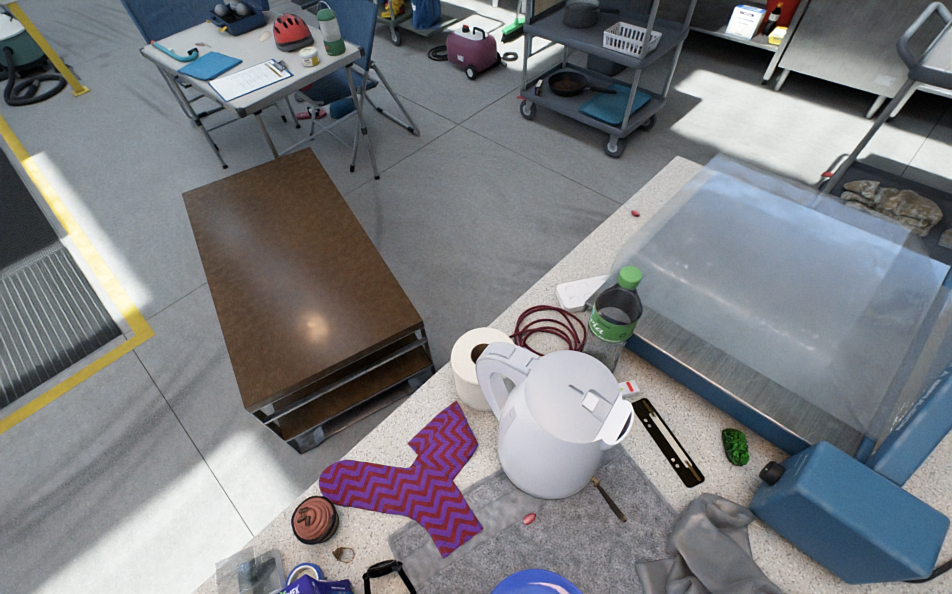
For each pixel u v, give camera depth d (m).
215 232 1.722
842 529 0.489
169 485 1.601
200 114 3.100
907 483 0.618
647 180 2.393
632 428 0.691
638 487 0.636
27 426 1.782
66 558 1.481
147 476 1.626
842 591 0.552
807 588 0.556
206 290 2.148
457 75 3.213
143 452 1.682
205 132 2.535
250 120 3.048
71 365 1.947
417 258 2.174
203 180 2.678
